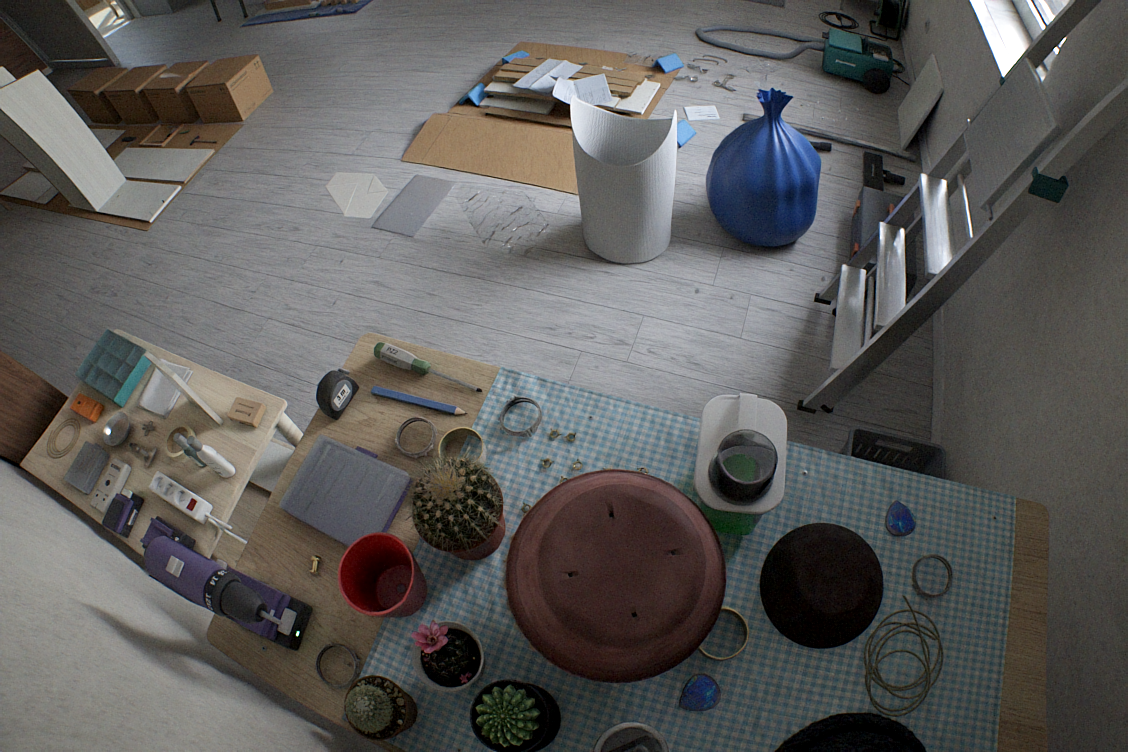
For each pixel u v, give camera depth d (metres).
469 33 3.316
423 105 2.862
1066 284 0.982
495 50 3.143
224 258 2.365
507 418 0.916
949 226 1.275
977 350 1.465
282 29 3.863
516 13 3.433
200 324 2.159
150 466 1.331
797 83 2.790
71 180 2.535
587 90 2.607
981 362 1.418
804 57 2.953
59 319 2.292
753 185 1.904
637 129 1.963
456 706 0.685
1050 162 0.849
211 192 2.674
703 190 2.342
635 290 2.077
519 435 0.891
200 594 0.561
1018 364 1.173
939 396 1.692
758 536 0.788
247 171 2.729
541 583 0.562
